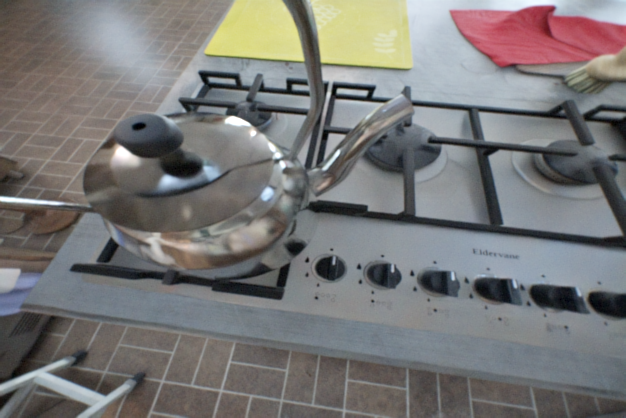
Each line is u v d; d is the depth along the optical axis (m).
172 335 0.989
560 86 0.407
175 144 0.091
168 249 0.114
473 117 0.344
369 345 0.225
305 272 0.251
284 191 0.128
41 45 1.984
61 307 0.240
